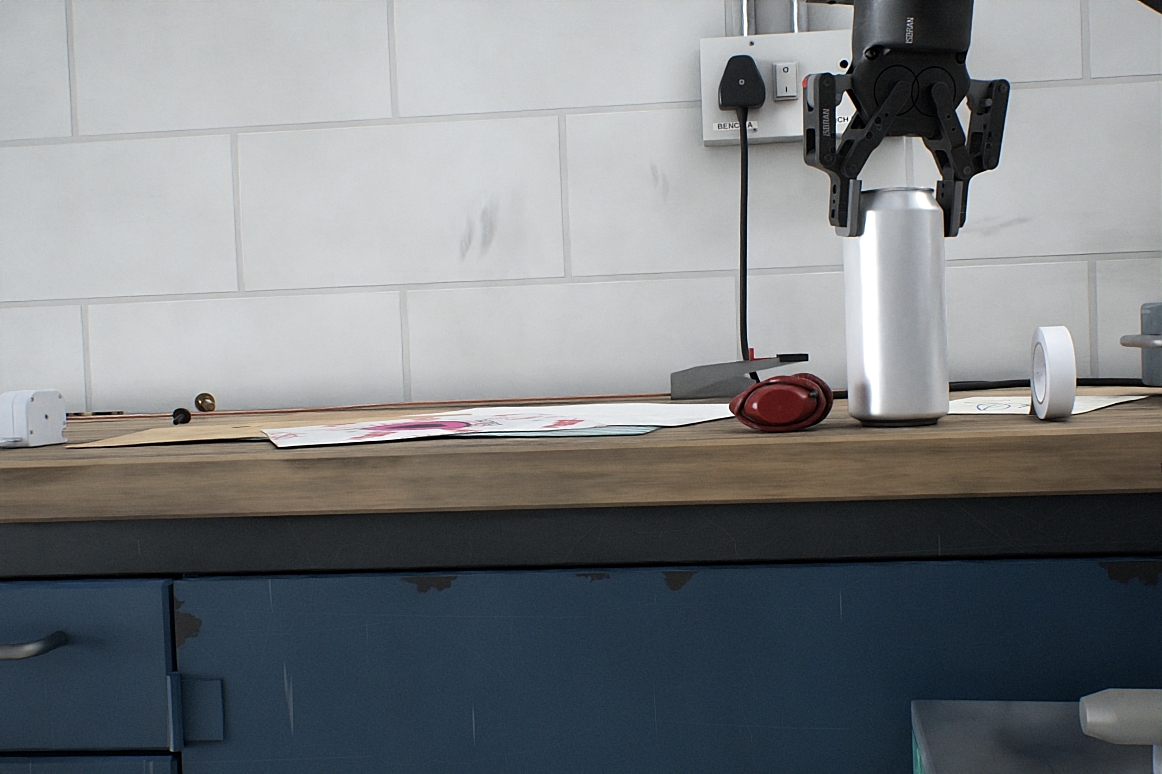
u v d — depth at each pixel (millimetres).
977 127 795
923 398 772
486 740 759
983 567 727
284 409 1393
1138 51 1342
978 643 728
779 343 1388
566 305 1409
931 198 781
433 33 1413
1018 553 736
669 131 1392
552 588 751
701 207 1392
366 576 764
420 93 1417
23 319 1471
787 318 1387
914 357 770
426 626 759
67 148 1459
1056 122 1353
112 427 1147
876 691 735
